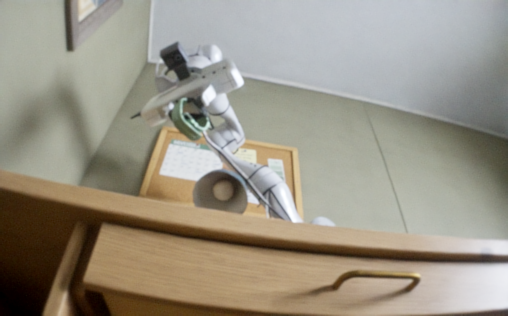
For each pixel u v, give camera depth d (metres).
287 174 1.357
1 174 0.356
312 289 0.361
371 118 1.820
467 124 2.054
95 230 0.383
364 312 0.349
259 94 1.763
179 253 0.361
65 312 0.305
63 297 0.303
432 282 0.393
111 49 1.201
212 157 1.341
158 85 0.701
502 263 0.435
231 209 0.815
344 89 1.944
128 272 0.330
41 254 0.438
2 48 0.540
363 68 1.850
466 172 1.657
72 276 0.325
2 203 0.363
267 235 0.386
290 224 0.403
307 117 1.697
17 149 0.675
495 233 1.354
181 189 1.192
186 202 1.155
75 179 1.072
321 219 0.923
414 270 0.403
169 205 0.387
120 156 1.255
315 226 0.408
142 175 1.211
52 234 0.399
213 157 1.342
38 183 0.363
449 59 1.778
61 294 0.304
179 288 0.331
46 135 0.817
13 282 0.523
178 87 0.671
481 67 1.793
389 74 1.867
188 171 1.261
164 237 0.372
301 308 0.341
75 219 0.374
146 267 0.339
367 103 1.940
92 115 1.146
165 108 0.617
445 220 1.354
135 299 0.325
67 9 0.758
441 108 2.003
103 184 1.140
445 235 1.289
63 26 0.782
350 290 0.368
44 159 0.824
